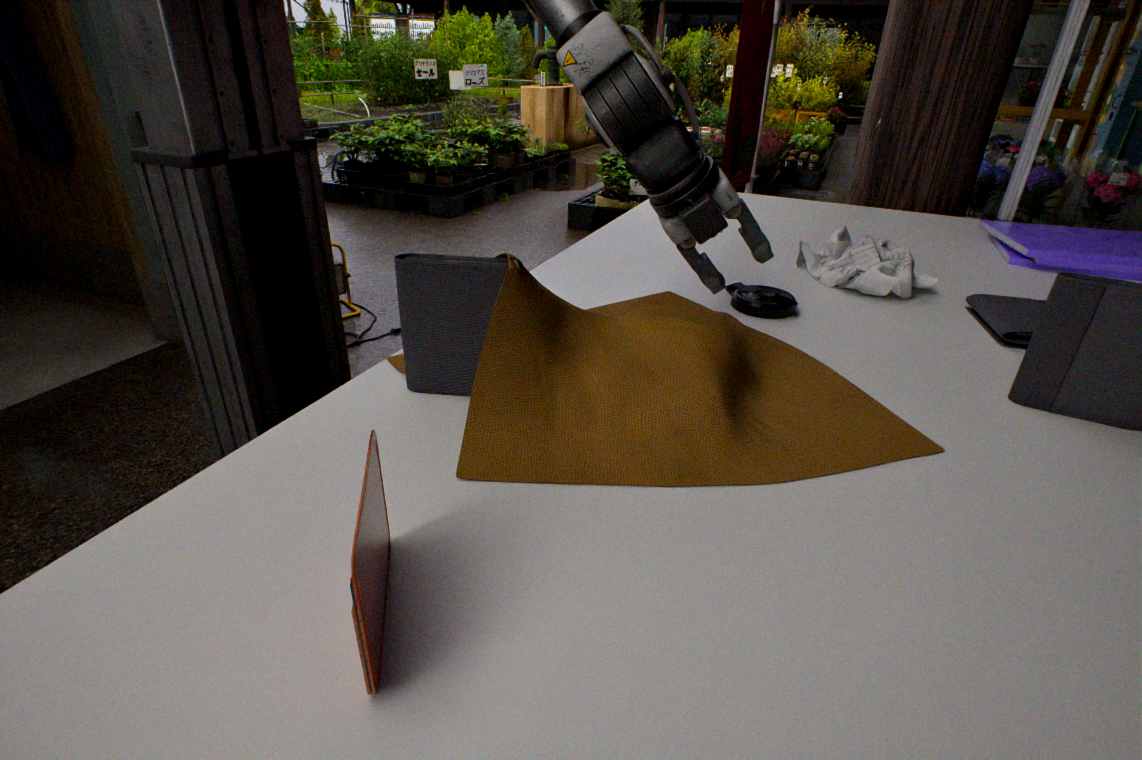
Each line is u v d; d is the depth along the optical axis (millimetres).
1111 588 320
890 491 387
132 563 313
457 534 340
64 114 2368
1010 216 1030
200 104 767
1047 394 479
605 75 536
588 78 536
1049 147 3275
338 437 420
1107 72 3514
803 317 644
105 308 2653
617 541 340
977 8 1203
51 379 2097
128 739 235
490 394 416
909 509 372
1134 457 431
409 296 439
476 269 426
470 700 254
